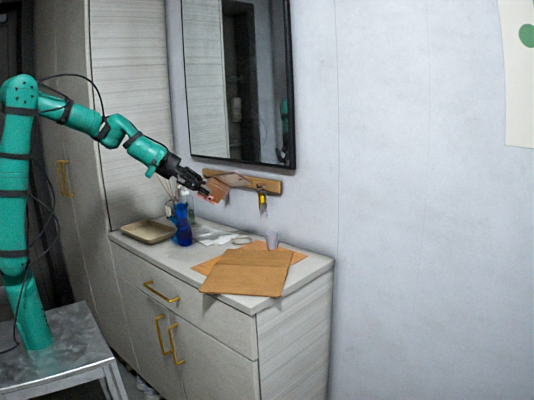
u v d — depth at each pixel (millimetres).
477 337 854
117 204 1450
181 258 1185
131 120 1432
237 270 1071
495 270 795
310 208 1162
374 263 1043
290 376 1087
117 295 1543
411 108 863
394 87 879
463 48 731
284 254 1169
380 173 967
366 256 1057
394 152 924
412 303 980
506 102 695
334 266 1148
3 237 804
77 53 1302
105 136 1028
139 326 1455
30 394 777
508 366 793
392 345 1055
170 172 1067
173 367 1328
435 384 969
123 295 1489
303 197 1171
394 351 1054
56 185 1844
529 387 745
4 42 1719
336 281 1155
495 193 762
